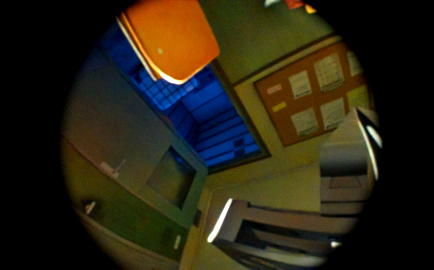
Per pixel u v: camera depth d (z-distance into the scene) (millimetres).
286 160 1711
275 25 919
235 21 947
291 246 64
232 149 9244
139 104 1434
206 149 11073
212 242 64
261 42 1009
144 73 3062
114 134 1134
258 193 1852
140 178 1212
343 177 53
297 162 1703
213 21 967
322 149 60
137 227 860
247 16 914
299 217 53
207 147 10920
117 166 1080
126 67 2522
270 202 1665
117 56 1817
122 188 877
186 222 1458
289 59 1046
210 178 2194
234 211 72
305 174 1661
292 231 56
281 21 894
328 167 56
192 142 12021
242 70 1163
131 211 870
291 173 1785
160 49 201
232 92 1290
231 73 1193
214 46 451
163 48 211
